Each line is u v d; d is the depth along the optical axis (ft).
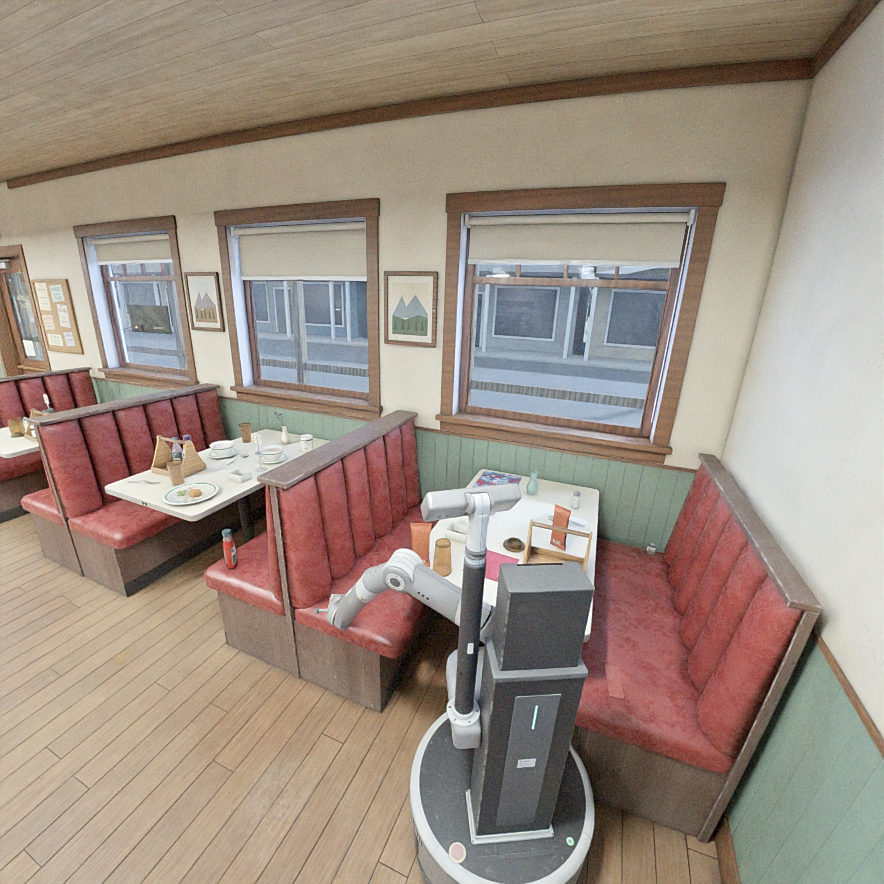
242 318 9.810
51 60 5.422
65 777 4.593
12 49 5.100
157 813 4.343
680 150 5.669
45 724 5.177
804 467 4.024
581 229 6.637
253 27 4.852
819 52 4.621
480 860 3.484
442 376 8.049
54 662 6.113
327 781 4.803
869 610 2.788
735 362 6.194
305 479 5.379
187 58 5.510
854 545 3.078
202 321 10.008
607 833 4.371
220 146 8.359
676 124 5.594
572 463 7.631
